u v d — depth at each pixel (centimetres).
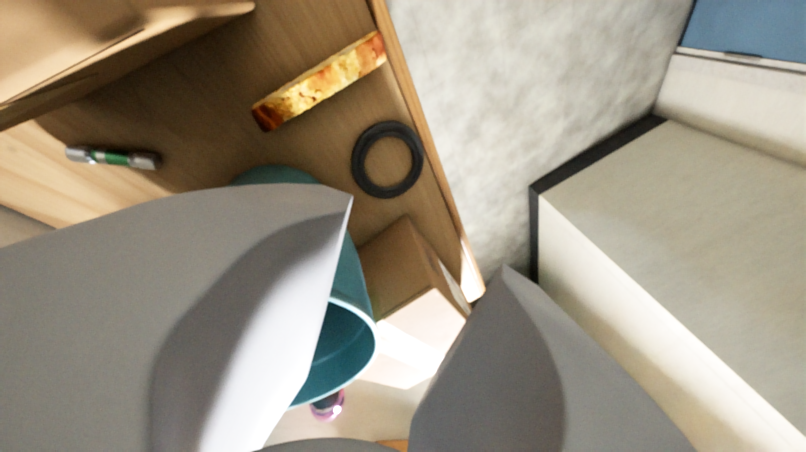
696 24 102.3
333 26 18.4
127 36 6.4
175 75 17.7
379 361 32.9
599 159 132.2
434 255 36.6
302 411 37.9
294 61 19.1
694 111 115.8
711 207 97.7
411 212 32.9
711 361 78.1
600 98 118.0
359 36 19.2
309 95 18.6
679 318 84.1
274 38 17.9
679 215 101.2
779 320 74.0
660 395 114.9
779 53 85.9
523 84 102.4
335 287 13.9
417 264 27.0
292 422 35.4
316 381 22.7
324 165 25.2
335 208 5.7
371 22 18.8
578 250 124.8
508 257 192.1
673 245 96.4
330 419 32.9
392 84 22.1
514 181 138.6
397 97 22.9
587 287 133.9
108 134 18.8
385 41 19.9
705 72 105.3
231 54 17.8
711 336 78.4
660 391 113.3
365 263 31.8
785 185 91.1
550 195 134.1
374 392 59.7
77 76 8.4
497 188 138.4
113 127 18.6
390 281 27.9
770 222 87.3
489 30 85.9
